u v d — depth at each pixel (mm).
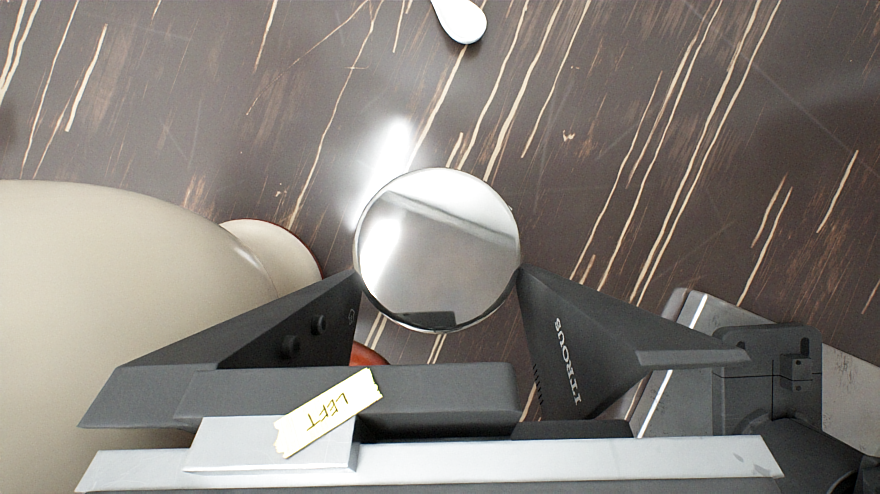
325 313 108
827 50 256
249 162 258
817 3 254
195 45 253
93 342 83
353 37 253
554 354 100
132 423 52
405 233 139
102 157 257
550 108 257
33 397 72
